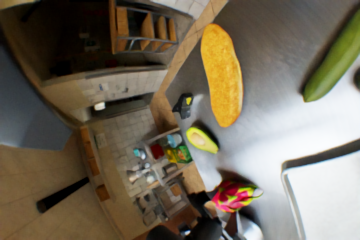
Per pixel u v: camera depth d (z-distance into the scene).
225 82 0.171
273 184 0.162
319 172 0.084
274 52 0.120
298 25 0.074
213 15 0.853
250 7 0.116
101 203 1.847
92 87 1.362
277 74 0.127
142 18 2.208
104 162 2.214
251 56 0.154
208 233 0.123
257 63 0.150
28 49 0.669
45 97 0.937
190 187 2.514
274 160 0.159
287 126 0.132
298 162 0.118
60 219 0.618
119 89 1.776
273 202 0.160
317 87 0.068
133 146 2.789
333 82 0.051
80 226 0.849
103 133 2.530
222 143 0.272
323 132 0.082
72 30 1.877
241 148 0.224
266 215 0.175
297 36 0.082
